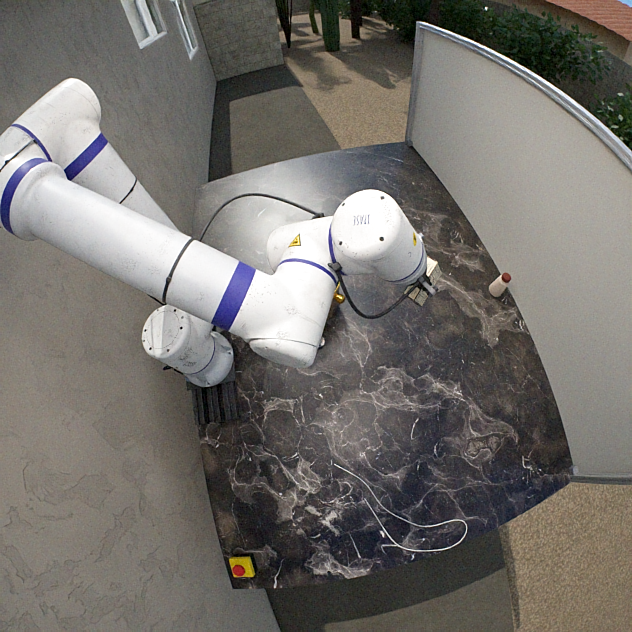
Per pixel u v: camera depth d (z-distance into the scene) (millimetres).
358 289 1041
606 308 517
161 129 1578
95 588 338
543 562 1038
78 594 279
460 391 851
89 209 267
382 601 1114
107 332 836
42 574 227
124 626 323
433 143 1191
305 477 788
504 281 897
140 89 1227
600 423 554
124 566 480
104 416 703
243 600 936
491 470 727
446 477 741
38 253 540
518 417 784
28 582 179
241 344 992
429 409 839
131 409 856
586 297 590
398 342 943
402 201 1216
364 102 3318
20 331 448
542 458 708
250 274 361
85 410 627
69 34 458
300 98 3477
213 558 929
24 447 366
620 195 379
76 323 681
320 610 1117
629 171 325
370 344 950
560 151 520
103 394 732
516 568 1074
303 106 3328
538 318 837
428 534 669
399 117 3068
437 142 1153
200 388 893
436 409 837
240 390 922
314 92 3603
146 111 1331
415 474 759
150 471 828
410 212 1184
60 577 267
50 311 573
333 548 682
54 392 525
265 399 903
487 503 682
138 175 1227
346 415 860
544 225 697
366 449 809
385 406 859
